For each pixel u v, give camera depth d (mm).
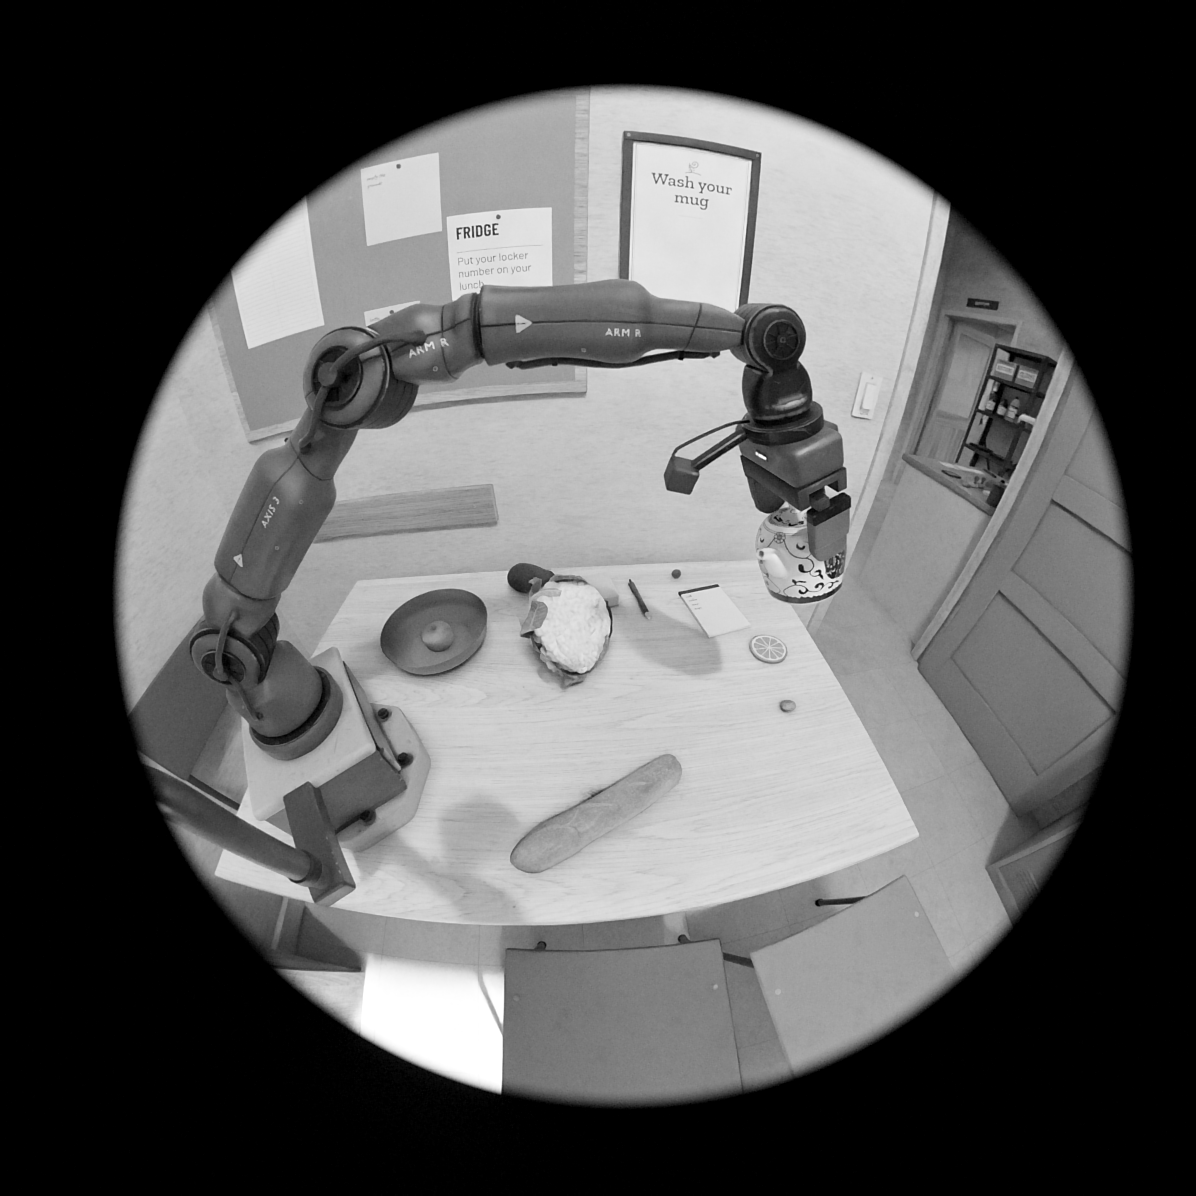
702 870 411
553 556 953
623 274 553
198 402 519
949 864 879
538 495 841
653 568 928
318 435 207
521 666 674
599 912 369
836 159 403
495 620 767
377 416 211
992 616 1170
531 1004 424
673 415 755
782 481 288
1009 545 1061
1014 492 1028
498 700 613
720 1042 376
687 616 794
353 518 782
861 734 563
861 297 593
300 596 917
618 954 503
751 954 495
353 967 625
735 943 800
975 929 687
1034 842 706
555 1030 392
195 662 230
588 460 802
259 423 588
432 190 399
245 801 398
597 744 558
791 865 408
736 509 924
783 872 401
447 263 492
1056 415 791
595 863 418
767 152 407
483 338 200
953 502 1421
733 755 545
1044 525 906
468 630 735
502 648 707
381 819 393
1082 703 759
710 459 295
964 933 688
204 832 131
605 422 751
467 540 890
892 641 1763
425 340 189
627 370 685
